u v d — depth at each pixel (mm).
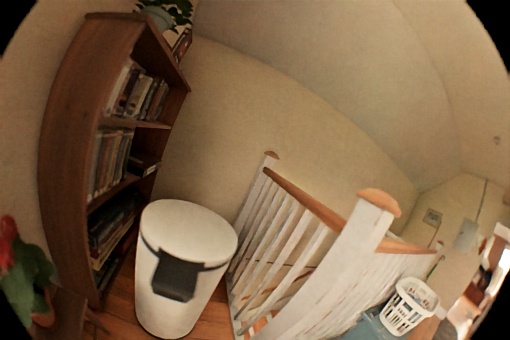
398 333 327
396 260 528
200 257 386
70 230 294
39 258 109
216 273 441
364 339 477
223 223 613
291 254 1654
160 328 428
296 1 663
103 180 418
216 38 995
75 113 241
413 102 984
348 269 347
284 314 443
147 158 890
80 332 113
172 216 492
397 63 781
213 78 1099
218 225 578
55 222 272
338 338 531
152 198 1212
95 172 360
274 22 835
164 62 511
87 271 333
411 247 508
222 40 1008
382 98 1103
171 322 426
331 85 1175
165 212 494
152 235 373
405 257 548
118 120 372
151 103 593
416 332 547
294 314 407
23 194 164
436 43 394
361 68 957
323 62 1023
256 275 815
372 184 1692
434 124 1032
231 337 629
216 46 1033
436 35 333
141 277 402
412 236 2007
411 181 1948
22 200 157
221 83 1121
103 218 452
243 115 1215
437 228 1539
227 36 975
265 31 908
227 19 851
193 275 334
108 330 319
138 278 418
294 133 1332
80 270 325
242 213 1346
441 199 1644
